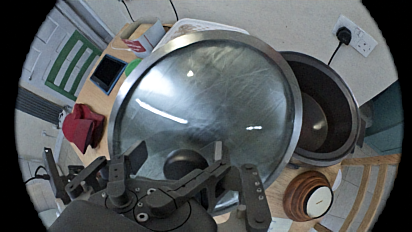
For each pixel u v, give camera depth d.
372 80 0.296
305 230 0.346
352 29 0.218
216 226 0.067
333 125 0.352
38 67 0.802
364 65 0.285
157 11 0.594
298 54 0.304
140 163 0.151
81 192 0.079
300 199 0.308
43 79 0.948
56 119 1.373
